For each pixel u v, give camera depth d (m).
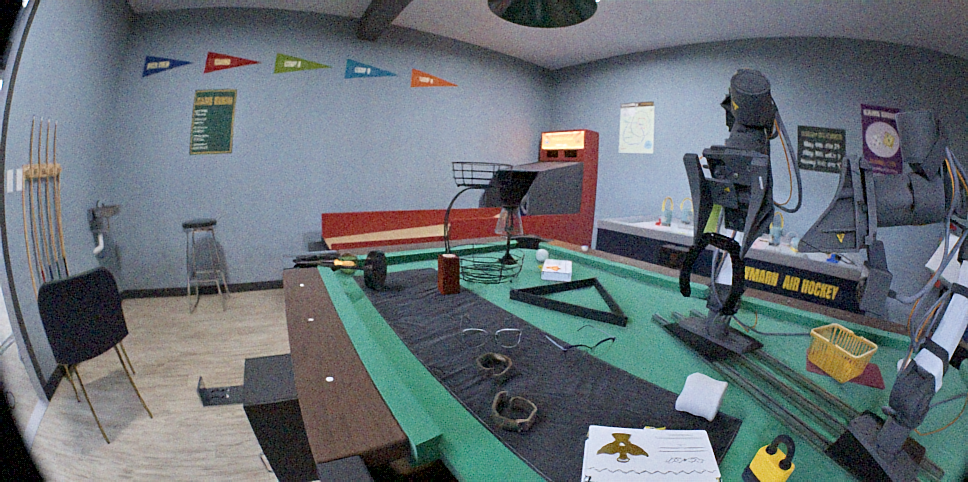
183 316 1.668
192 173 1.963
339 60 2.662
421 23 2.928
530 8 0.959
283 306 2.278
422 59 3.197
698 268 1.931
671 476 0.280
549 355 0.659
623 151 3.589
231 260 2.301
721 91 2.587
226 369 1.302
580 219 3.795
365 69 2.842
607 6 2.365
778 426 0.345
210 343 1.483
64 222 0.671
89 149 0.955
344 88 2.757
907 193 0.143
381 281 0.977
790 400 0.394
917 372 0.147
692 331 0.699
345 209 2.975
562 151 3.955
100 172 1.168
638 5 2.243
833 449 0.220
